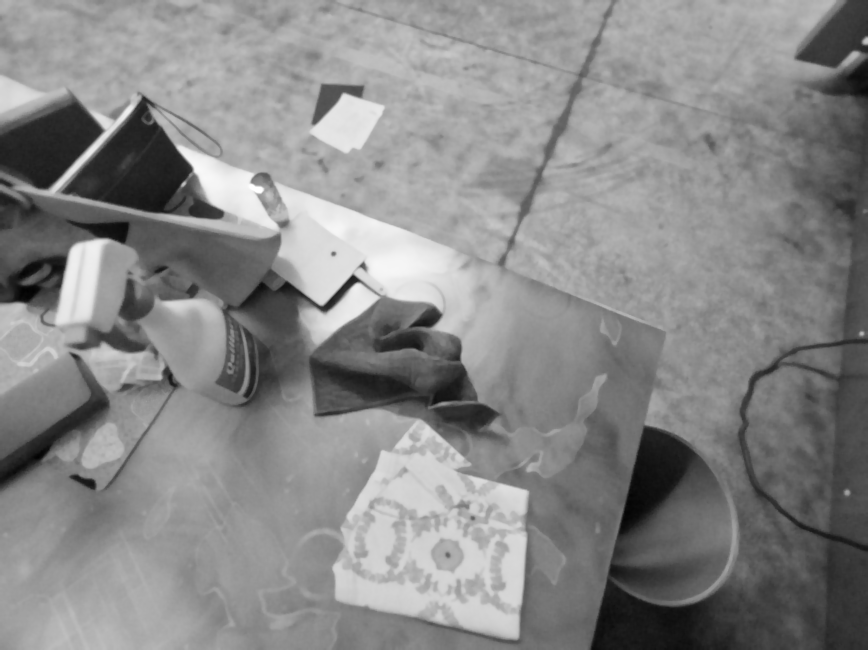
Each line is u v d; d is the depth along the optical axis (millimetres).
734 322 1539
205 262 591
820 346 1376
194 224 418
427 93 1973
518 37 2114
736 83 1983
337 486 500
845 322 1527
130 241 597
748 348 1502
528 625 448
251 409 534
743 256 1641
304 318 580
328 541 479
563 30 2131
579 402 536
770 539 1280
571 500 493
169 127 1903
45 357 558
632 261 1635
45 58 2061
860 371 1393
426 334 506
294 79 2012
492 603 447
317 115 1924
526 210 1725
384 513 481
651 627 1198
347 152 1843
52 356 559
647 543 1087
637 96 1959
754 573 1247
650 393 539
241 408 535
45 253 558
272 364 556
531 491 497
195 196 658
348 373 540
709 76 2002
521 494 487
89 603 459
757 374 1450
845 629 1150
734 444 1381
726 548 848
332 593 460
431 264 610
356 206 1736
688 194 1751
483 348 563
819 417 1413
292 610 454
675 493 1031
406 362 487
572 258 1641
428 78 2010
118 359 548
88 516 490
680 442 917
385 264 610
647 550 1064
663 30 2124
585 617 451
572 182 1777
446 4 2211
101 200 544
